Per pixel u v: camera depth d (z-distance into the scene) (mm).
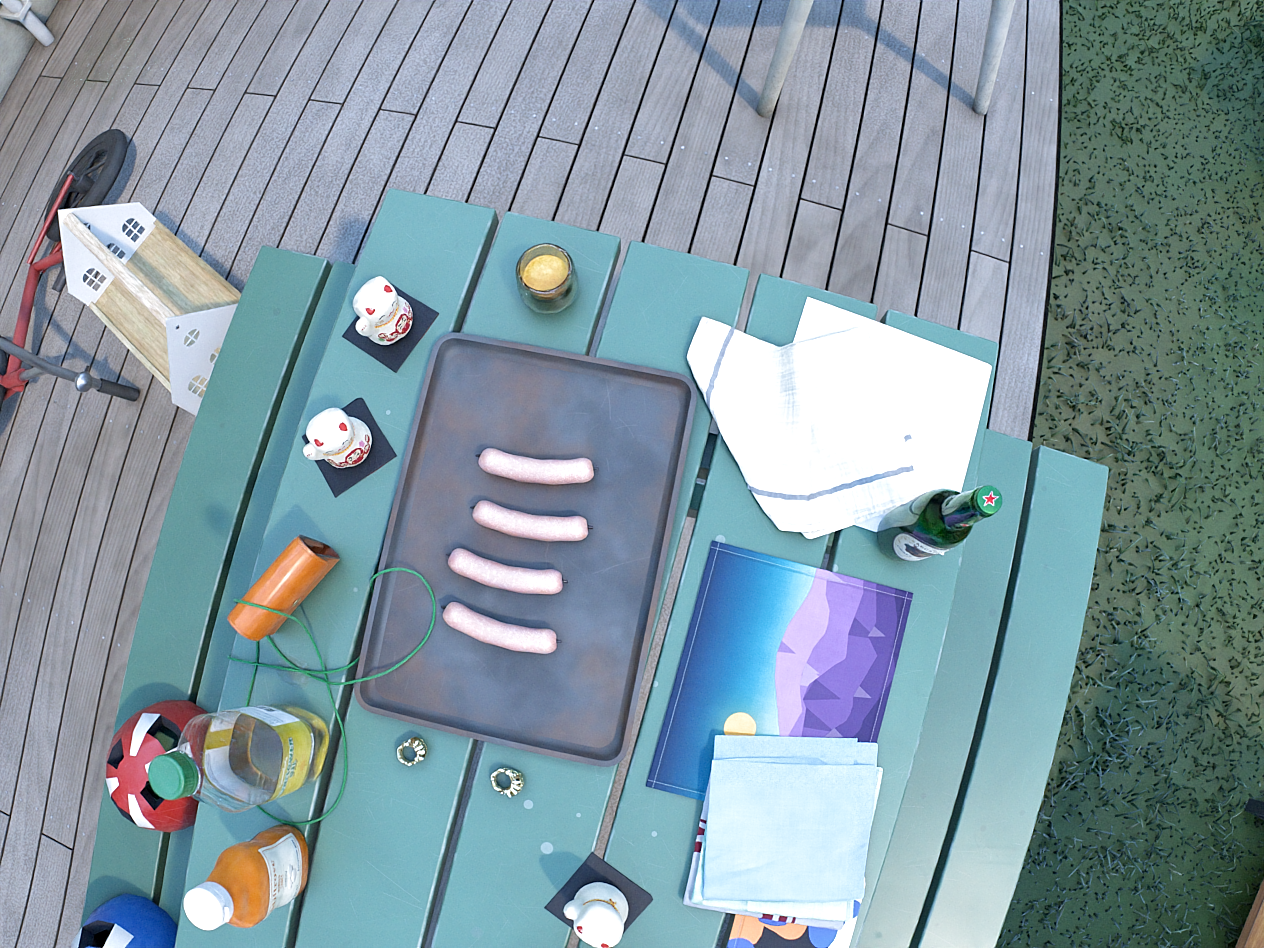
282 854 736
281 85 1785
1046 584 1145
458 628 823
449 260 920
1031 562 1151
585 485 872
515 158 1735
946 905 1059
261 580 758
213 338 1306
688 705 831
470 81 1774
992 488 647
